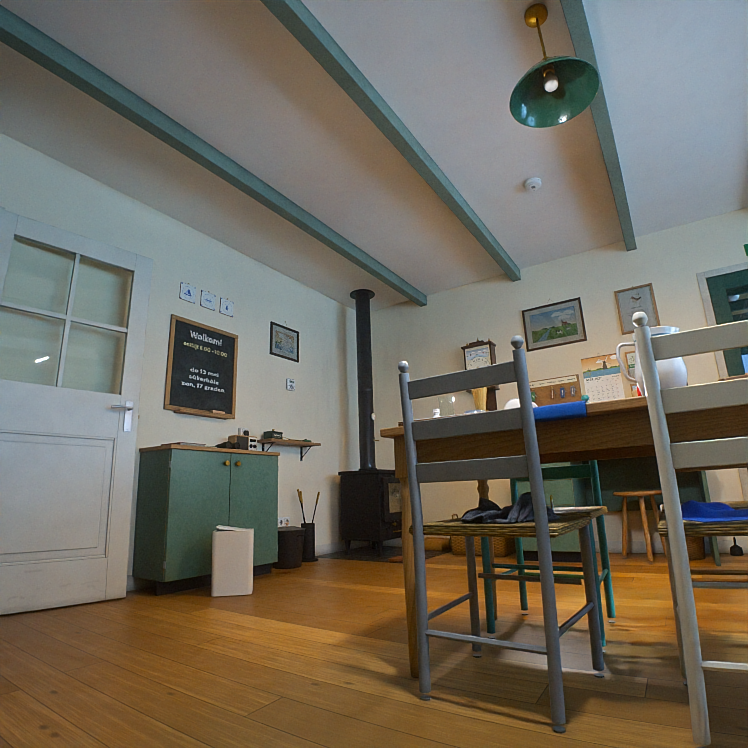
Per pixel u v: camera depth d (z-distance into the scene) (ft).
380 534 12.615
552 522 3.886
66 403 7.826
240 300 12.355
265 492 10.478
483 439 4.402
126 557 8.071
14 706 3.647
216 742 3.189
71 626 6.142
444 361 15.072
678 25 6.359
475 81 7.418
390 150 8.985
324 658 4.920
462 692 3.940
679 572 2.996
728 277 10.961
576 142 8.831
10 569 6.751
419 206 10.852
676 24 6.345
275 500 10.692
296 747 3.122
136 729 3.355
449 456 4.567
